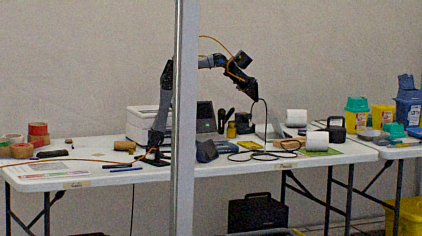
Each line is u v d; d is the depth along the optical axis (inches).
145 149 186.32
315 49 229.81
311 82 231.10
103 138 203.74
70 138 202.71
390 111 217.24
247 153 195.67
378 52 237.84
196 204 224.60
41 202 208.66
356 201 243.89
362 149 201.96
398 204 206.91
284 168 191.06
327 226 231.75
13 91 202.32
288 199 234.83
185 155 85.98
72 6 203.33
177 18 84.17
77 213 212.28
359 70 236.45
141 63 212.26
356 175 242.29
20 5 199.76
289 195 234.72
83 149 194.29
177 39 84.41
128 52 210.52
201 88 219.38
